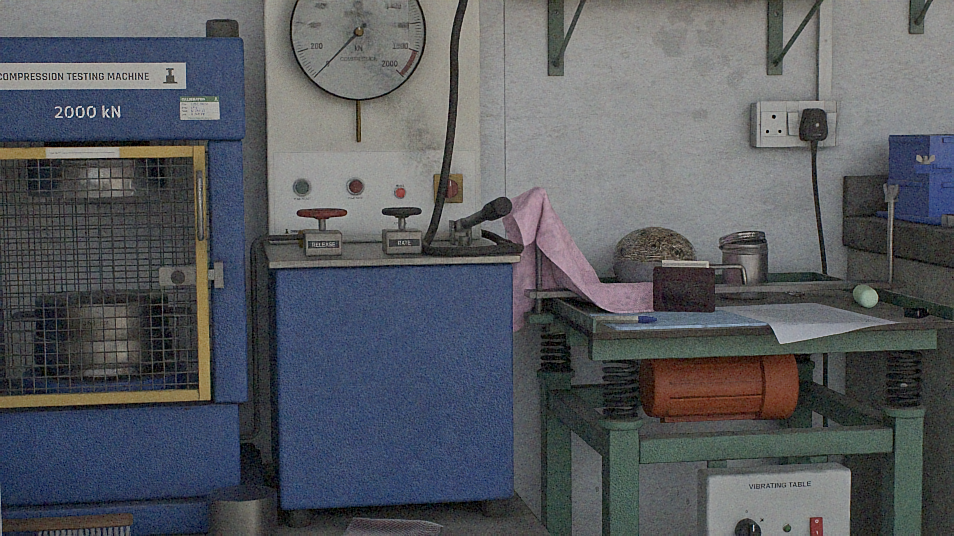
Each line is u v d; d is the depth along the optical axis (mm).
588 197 3007
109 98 2386
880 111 3089
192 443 2456
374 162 2732
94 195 2452
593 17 2976
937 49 3097
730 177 3051
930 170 2801
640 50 2997
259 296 2920
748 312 2578
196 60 2402
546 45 2966
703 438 2475
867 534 3034
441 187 2646
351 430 2466
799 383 2960
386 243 2498
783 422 3026
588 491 3063
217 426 2460
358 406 2464
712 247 3058
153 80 2394
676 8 3001
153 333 2532
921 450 2533
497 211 2282
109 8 2827
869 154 3094
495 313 2487
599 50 2984
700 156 3037
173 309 2419
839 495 2463
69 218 2850
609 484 2452
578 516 3064
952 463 2672
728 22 3021
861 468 3055
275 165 2704
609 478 2451
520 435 3029
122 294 2403
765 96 3047
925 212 2856
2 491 2414
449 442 2494
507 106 2964
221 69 2409
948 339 2676
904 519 2540
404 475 2487
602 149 3003
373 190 2736
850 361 3096
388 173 2738
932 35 3093
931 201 2844
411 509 2587
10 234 2835
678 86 3016
